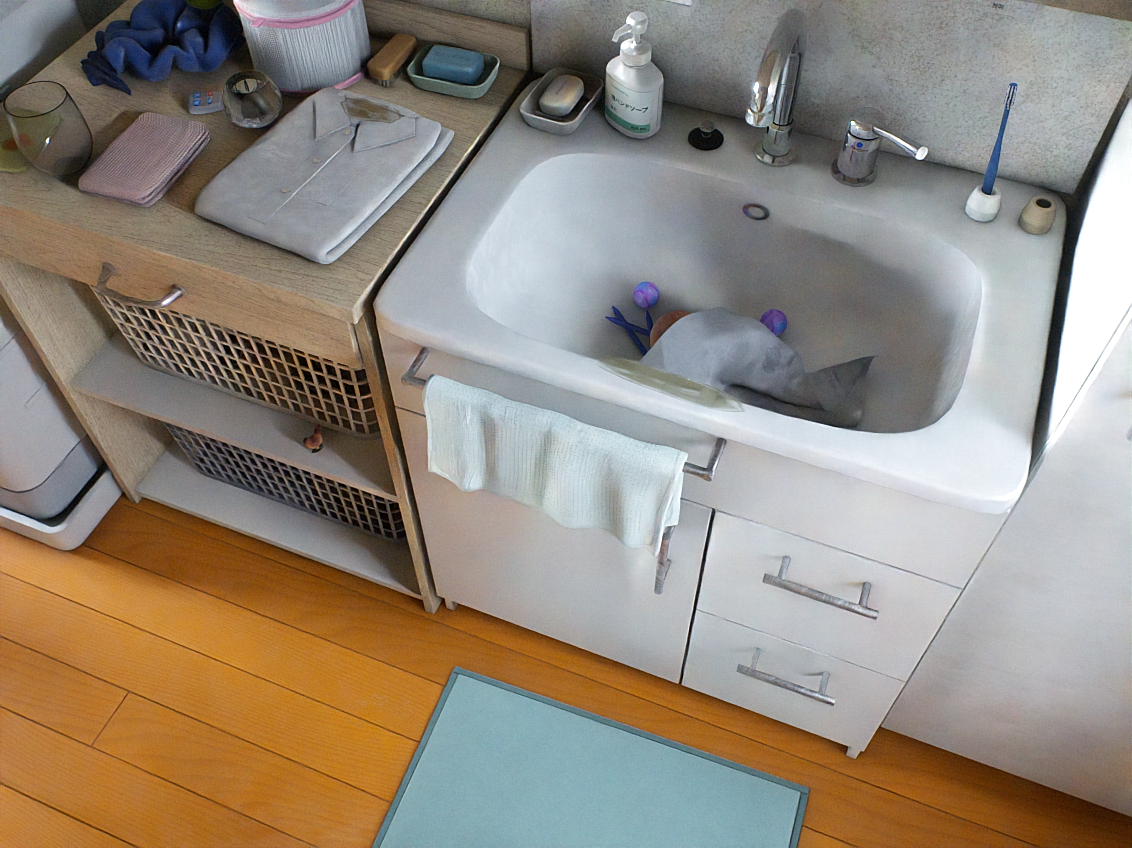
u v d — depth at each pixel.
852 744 1.593
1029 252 1.246
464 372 1.240
